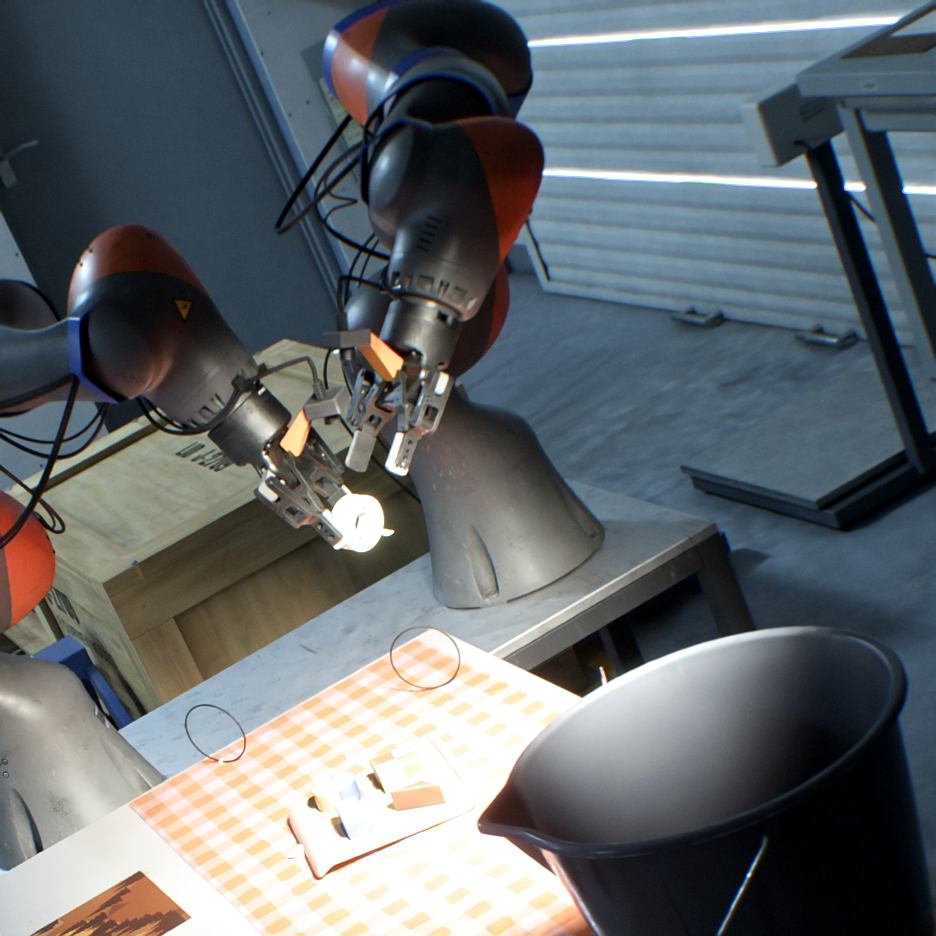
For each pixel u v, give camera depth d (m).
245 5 6.870
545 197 6.705
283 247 7.266
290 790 2.656
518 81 2.634
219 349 2.254
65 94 6.924
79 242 7.053
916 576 4.307
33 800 2.906
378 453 4.217
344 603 3.295
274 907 2.420
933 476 4.661
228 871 2.541
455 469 3.005
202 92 7.056
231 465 4.474
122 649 4.403
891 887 1.693
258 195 7.196
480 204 2.277
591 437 5.716
